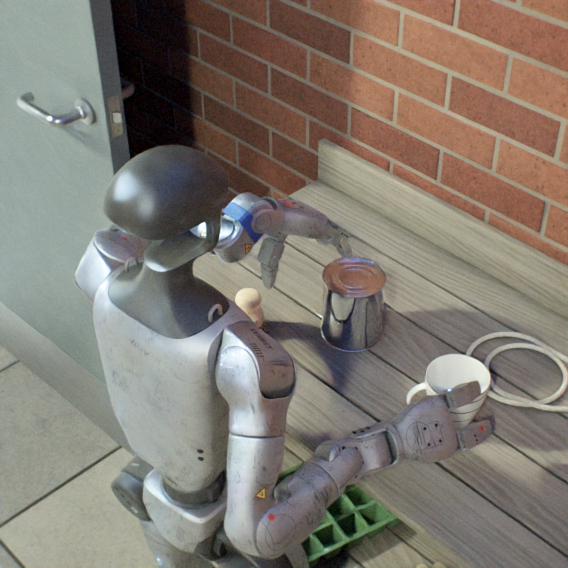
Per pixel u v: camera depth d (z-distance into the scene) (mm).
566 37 1464
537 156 1611
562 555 1312
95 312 1251
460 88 1661
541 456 1442
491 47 1580
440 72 1679
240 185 2286
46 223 2183
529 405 1508
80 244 2110
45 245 2243
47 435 2538
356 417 1503
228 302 1213
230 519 1157
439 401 1318
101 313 1236
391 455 1316
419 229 1844
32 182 2134
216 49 2114
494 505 1384
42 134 1994
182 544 1448
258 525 1148
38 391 2658
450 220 1772
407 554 1997
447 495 1389
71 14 1704
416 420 1297
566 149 1558
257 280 1756
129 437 1374
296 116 2019
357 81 1838
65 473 2443
